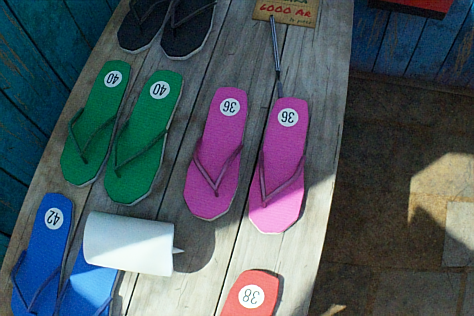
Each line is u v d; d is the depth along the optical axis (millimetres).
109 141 623
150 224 479
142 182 575
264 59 710
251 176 583
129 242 448
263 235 525
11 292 474
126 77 697
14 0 602
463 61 1164
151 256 445
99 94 681
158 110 650
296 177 526
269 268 494
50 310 448
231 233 532
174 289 485
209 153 595
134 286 492
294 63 698
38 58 701
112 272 490
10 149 637
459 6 982
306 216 535
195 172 579
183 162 607
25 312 441
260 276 475
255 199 545
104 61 745
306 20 752
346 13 757
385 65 1308
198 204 548
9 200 633
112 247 441
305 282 475
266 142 597
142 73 718
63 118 675
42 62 716
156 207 564
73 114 678
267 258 504
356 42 1251
